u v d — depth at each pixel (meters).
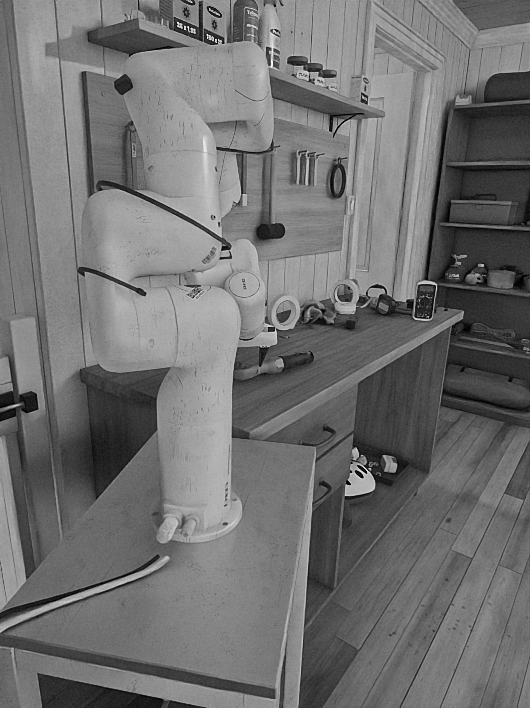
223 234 1.509
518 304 3.132
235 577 0.562
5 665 0.492
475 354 3.362
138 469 0.777
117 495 0.709
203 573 0.567
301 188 1.800
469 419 3.030
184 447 0.593
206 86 0.572
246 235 1.599
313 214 1.901
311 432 1.128
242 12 1.276
